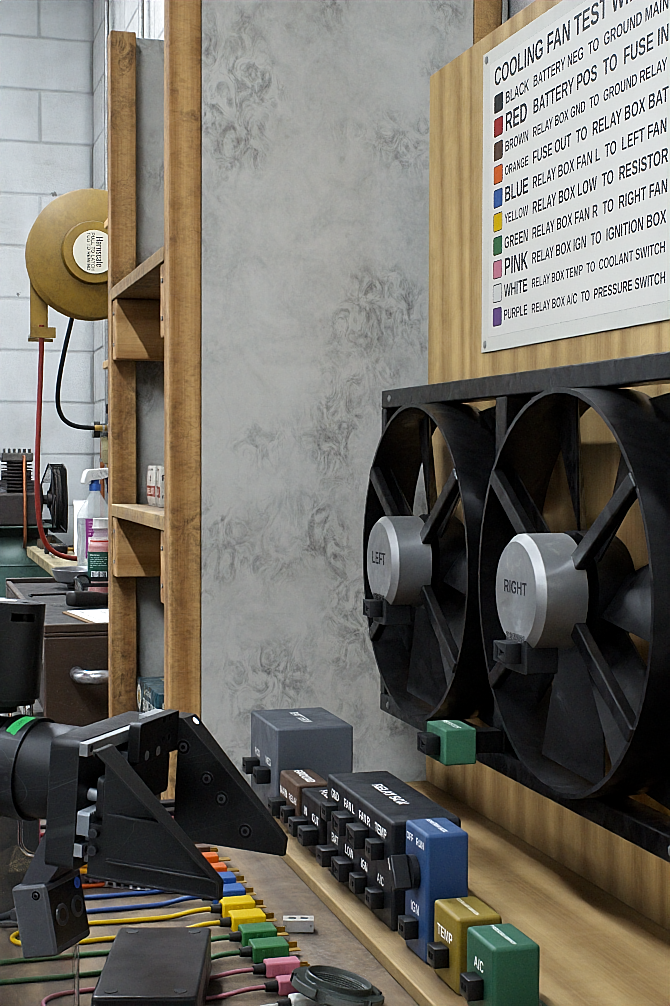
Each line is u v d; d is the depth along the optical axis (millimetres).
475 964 997
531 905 1242
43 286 4074
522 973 972
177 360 1705
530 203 1420
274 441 1741
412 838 1119
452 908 1053
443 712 1418
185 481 1713
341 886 1295
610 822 1118
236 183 1718
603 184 1271
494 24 1802
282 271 1737
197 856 783
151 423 2233
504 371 1490
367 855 1193
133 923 1228
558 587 1105
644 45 1200
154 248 2226
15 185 5731
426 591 1437
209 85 1706
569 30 1334
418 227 1783
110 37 2170
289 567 1751
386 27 1764
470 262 1577
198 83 1702
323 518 1761
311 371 1751
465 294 1592
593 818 1146
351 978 1062
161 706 2037
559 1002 1020
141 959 1034
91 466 5851
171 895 1307
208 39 1704
